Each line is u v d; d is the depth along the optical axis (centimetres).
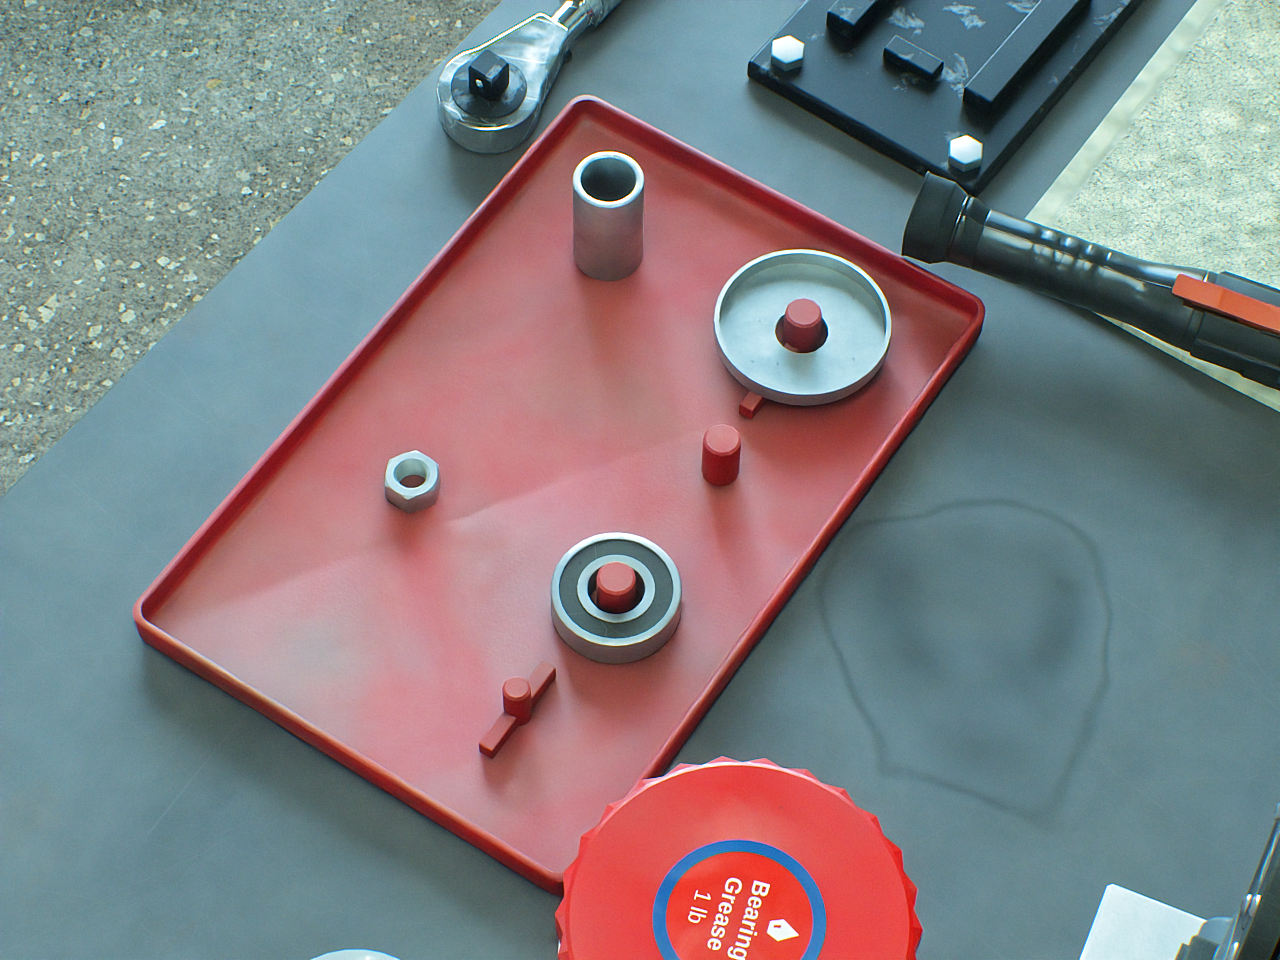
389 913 96.1
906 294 109.5
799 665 101.3
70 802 98.1
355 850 97.3
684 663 100.9
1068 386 107.9
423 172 112.9
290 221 111.5
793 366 106.6
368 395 106.7
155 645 100.7
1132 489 105.5
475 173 112.9
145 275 218.2
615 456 105.4
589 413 106.4
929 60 114.2
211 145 225.0
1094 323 109.4
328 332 108.7
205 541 102.5
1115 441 106.6
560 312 108.9
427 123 114.2
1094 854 97.6
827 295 108.4
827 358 106.8
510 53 113.7
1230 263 110.5
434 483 103.4
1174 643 102.0
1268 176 112.8
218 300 109.4
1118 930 94.3
